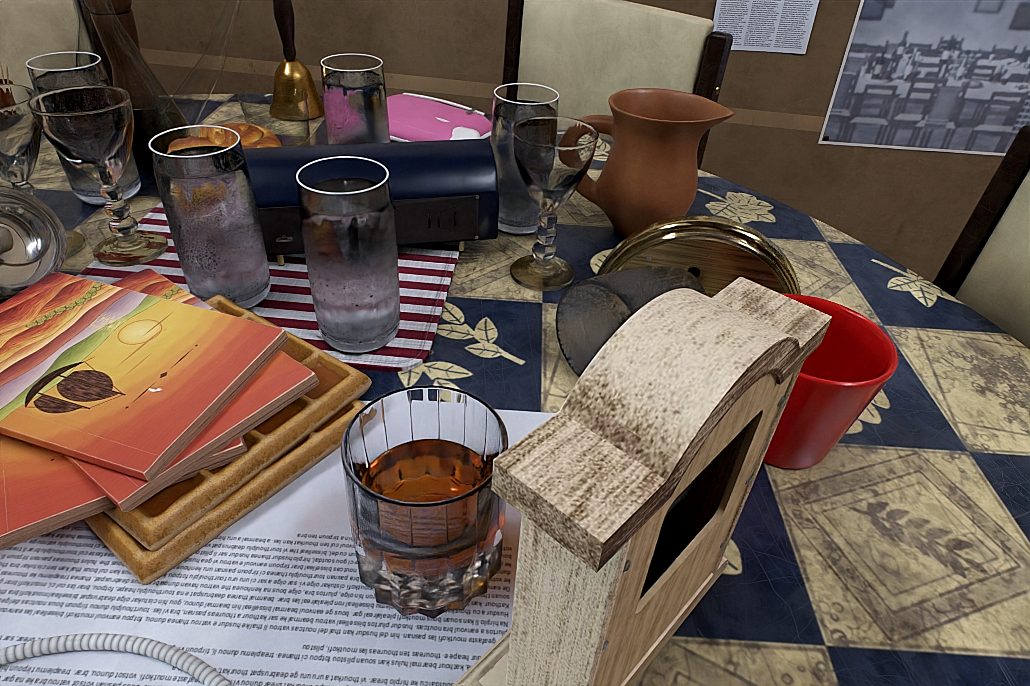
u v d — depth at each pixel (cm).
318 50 124.3
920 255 132.0
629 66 90.2
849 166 123.5
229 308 50.7
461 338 55.2
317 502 41.2
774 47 113.1
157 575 36.0
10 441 38.5
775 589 38.2
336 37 122.4
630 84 91.1
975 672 35.0
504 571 38.1
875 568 39.7
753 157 124.9
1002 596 38.7
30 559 37.0
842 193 126.7
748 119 120.9
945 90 113.4
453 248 66.0
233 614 35.2
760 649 35.3
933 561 40.3
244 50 126.3
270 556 38.0
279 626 34.8
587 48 93.0
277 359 43.4
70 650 32.9
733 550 40.1
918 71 112.3
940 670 34.9
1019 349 58.4
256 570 37.3
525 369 52.5
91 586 36.0
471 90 124.8
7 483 36.2
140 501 35.4
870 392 40.0
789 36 111.7
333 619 35.3
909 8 107.0
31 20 91.0
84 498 35.6
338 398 44.0
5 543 34.1
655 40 86.5
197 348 42.4
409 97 92.0
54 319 44.2
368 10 118.8
